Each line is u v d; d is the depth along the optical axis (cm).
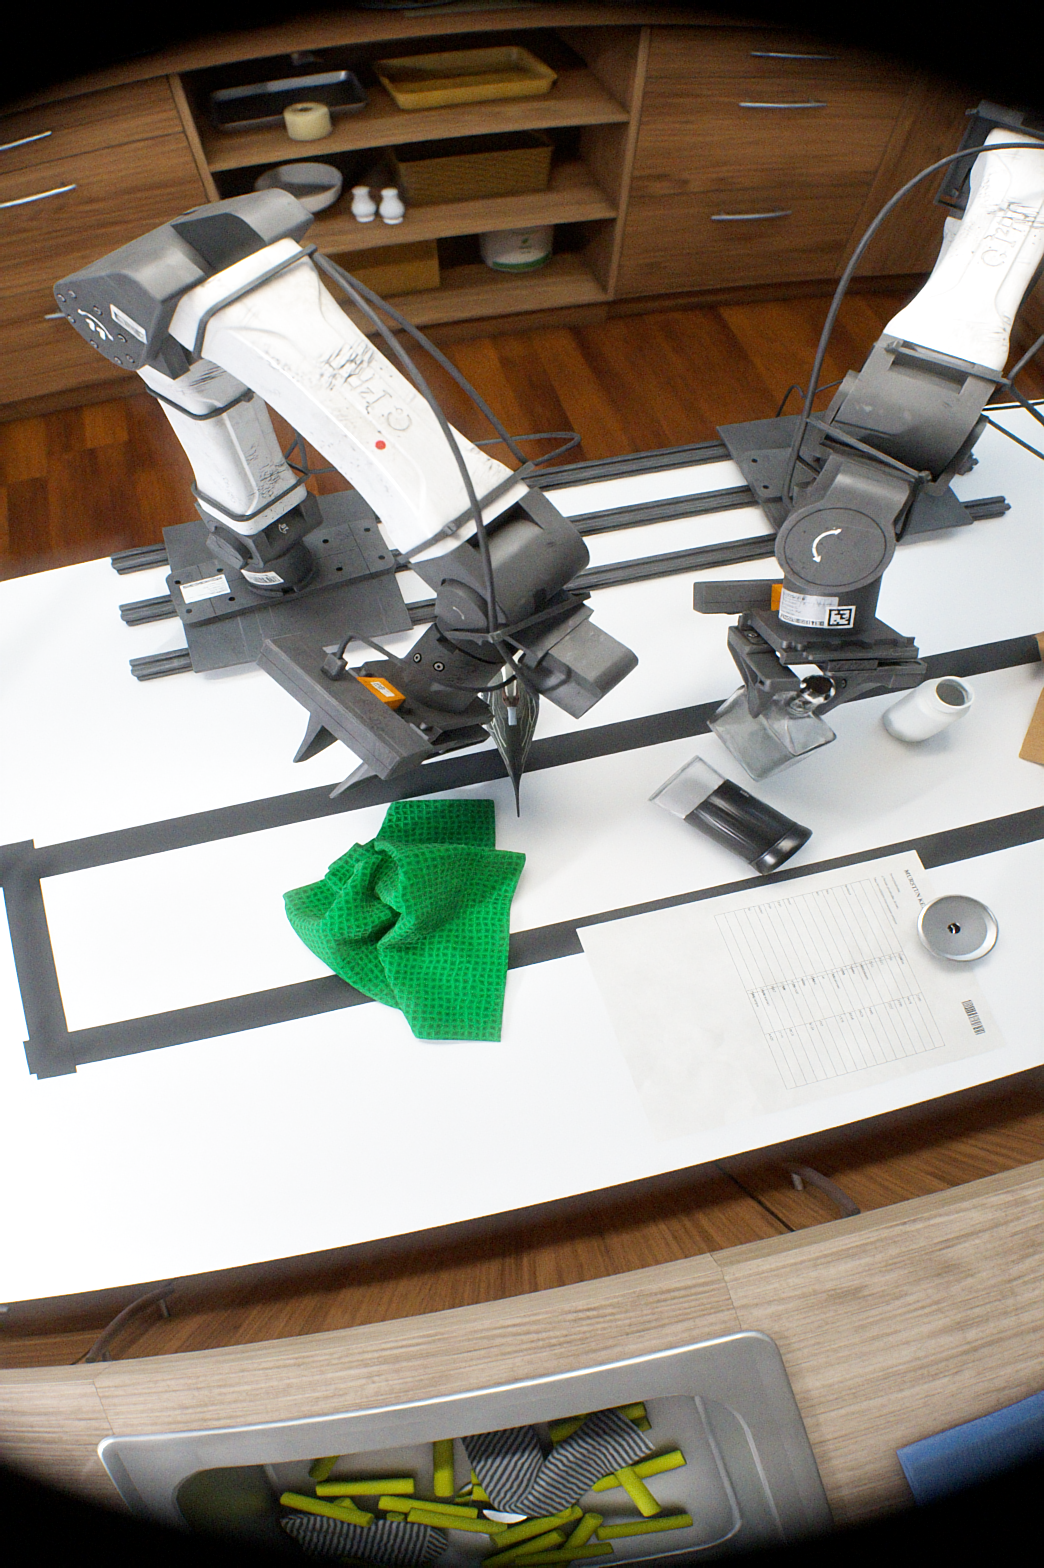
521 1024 66.6
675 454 82.9
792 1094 64.8
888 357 41.1
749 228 170.7
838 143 148.8
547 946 68.7
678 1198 81.9
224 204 35.7
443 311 183.3
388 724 49.1
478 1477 59.7
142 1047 65.8
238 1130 63.8
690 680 76.7
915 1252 54.6
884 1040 66.1
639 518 80.5
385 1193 62.3
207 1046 65.9
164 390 46.6
